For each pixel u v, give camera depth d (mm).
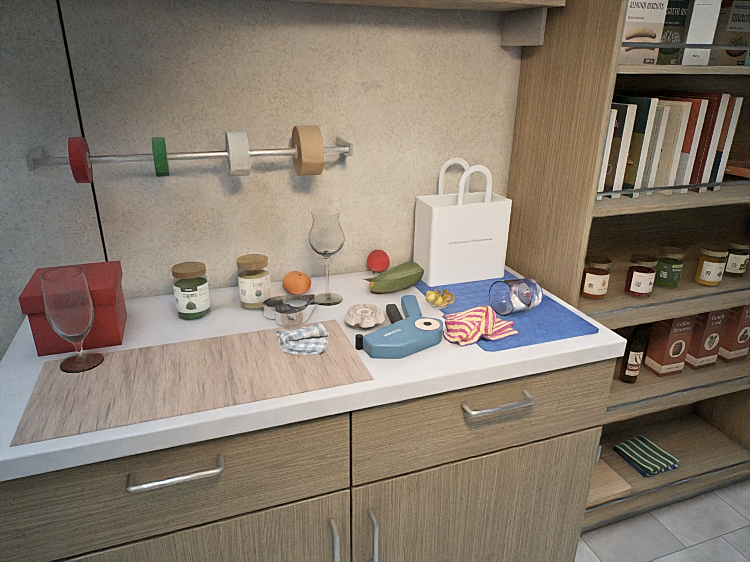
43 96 1097
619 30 1104
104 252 1250
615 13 1102
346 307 1267
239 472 939
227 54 1182
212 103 1208
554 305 1286
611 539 1775
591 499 1746
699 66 1220
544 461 1209
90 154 1163
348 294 1337
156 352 1058
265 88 1234
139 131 1179
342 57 1266
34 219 1172
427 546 1179
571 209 1298
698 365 1820
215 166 1258
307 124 1295
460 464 1121
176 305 1192
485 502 1191
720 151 1438
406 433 1038
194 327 1163
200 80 1183
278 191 1330
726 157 1445
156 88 1160
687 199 1380
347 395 940
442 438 1075
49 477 824
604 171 1334
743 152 1792
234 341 1103
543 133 1364
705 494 1966
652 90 1578
